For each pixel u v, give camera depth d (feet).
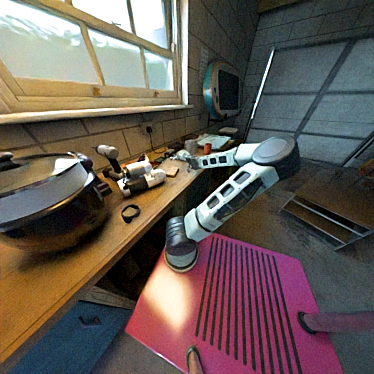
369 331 0.895
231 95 6.450
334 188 4.490
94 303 1.451
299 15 6.751
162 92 3.752
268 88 8.978
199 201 3.981
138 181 1.939
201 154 3.563
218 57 5.185
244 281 1.729
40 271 1.132
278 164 1.014
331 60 6.960
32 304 0.949
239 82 7.417
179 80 4.097
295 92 8.306
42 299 0.973
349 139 8.192
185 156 2.494
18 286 1.041
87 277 1.094
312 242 4.234
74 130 2.081
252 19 6.818
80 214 1.115
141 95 3.213
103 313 1.664
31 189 0.792
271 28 7.485
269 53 7.969
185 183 2.326
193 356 1.030
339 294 3.102
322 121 8.417
